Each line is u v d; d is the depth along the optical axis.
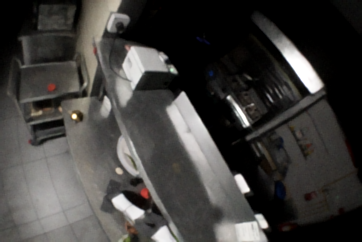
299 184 2.600
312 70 1.500
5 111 1.088
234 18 2.861
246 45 2.946
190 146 0.631
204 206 0.514
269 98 2.861
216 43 3.418
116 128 1.036
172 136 0.604
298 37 1.517
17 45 1.443
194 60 2.961
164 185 0.476
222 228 0.499
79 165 0.763
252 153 2.746
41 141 1.297
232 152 2.535
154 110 0.620
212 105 2.957
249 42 2.887
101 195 0.753
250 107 2.639
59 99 1.203
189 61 4.056
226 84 2.567
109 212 0.718
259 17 1.798
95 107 1.013
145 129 0.549
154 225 0.522
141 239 0.732
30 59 1.051
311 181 2.407
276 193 2.519
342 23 1.025
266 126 2.382
